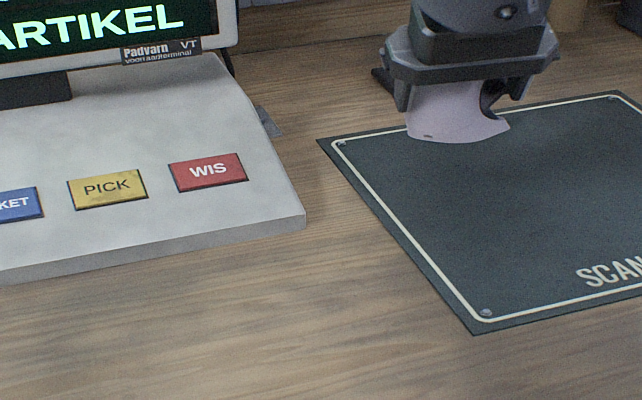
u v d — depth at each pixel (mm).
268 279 735
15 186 768
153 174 790
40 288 726
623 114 959
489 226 790
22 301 713
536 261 748
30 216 747
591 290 715
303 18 1090
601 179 852
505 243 769
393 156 889
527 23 598
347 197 834
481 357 657
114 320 694
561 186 842
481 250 761
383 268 746
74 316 698
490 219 799
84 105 849
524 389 630
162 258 759
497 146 904
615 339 671
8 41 760
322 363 653
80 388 633
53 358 659
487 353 661
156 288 726
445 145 906
